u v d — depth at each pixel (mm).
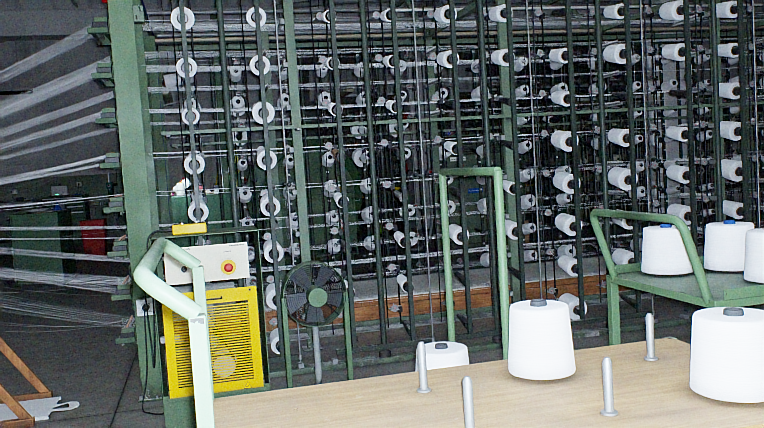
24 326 6080
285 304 3423
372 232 9522
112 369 4510
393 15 4189
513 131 4399
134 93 3742
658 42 7505
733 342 1372
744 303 2045
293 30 4558
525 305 1648
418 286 5609
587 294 5652
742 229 2413
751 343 1363
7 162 13199
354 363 4208
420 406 1492
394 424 1399
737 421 1303
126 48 3722
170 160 11958
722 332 1382
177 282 3196
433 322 4738
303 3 9187
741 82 4756
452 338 2372
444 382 1642
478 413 1429
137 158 3761
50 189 13390
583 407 1425
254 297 3276
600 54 4501
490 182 4374
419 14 11359
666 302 5404
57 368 4622
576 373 1646
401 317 4818
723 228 2430
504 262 1916
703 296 2056
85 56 13417
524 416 1397
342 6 11865
